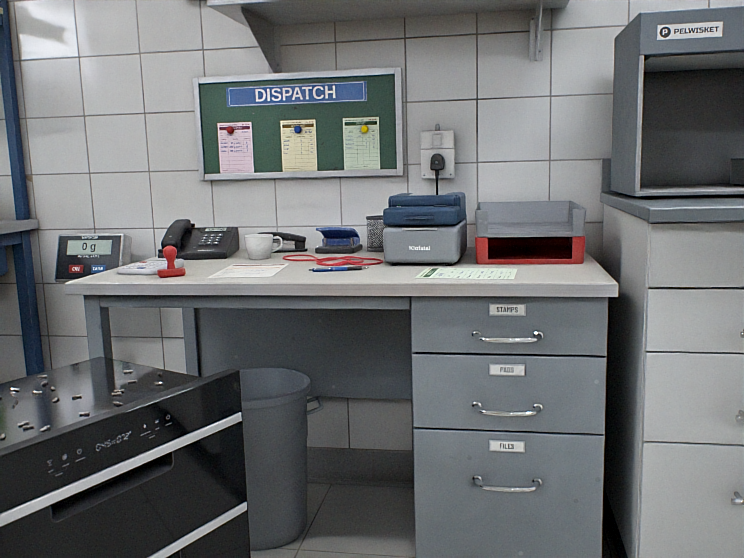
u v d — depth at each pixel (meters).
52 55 2.194
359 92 2.040
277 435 1.834
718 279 1.391
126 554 1.217
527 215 2.006
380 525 1.996
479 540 1.590
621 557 1.759
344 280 1.540
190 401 1.314
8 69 2.188
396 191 2.086
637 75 1.556
